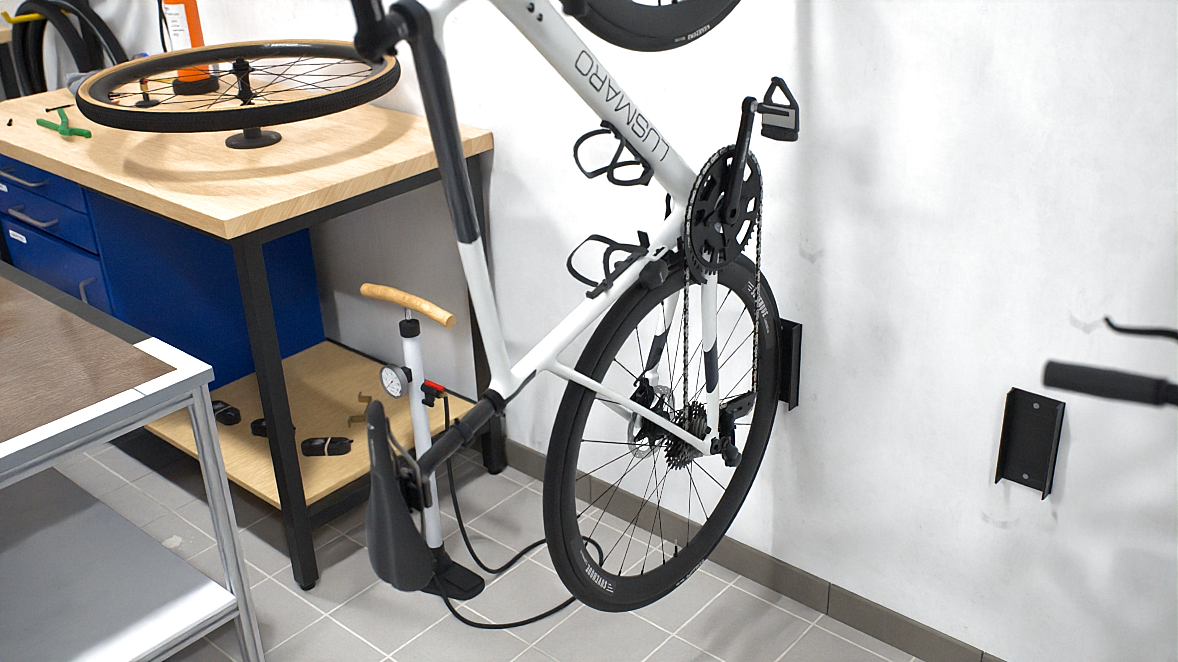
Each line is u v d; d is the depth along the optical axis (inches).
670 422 73.62
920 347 79.72
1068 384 41.28
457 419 61.82
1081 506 75.81
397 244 116.65
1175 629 74.46
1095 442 73.55
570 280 101.24
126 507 112.73
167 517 110.88
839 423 86.85
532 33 57.90
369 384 117.46
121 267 106.45
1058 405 74.13
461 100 102.41
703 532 85.89
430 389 91.78
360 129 103.10
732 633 92.80
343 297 126.98
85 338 82.96
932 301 77.80
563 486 70.07
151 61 104.18
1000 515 80.23
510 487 113.25
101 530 93.88
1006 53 68.52
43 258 113.99
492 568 101.69
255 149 98.62
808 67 77.79
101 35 135.46
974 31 69.33
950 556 84.35
